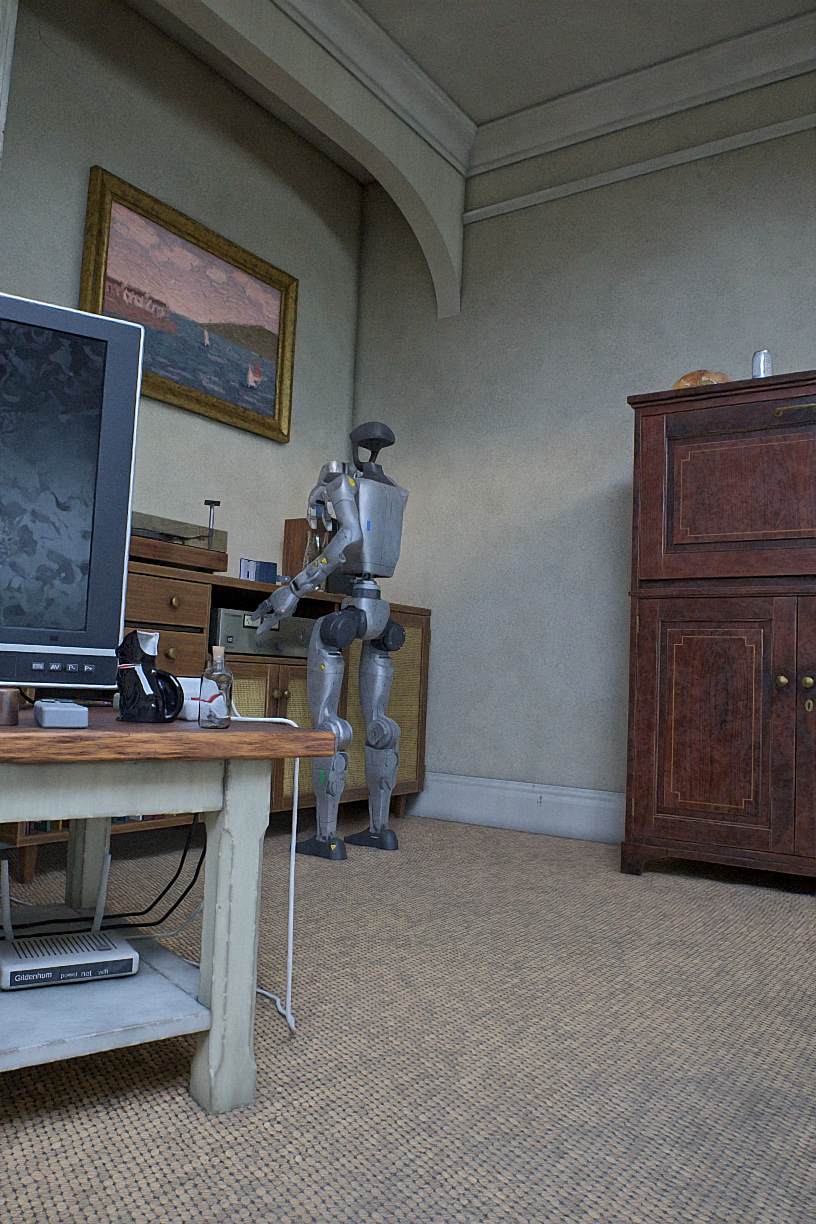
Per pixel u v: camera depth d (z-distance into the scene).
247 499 3.370
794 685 2.359
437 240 3.543
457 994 1.514
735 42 2.963
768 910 2.183
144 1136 1.001
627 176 3.255
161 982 1.163
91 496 1.368
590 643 3.185
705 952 1.812
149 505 2.993
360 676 2.883
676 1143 1.034
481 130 3.522
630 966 1.703
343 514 2.620
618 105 3.263
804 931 1.998
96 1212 0.852
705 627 2.514
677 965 1.719
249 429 3.344
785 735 2.360
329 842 2.609
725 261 3.032
